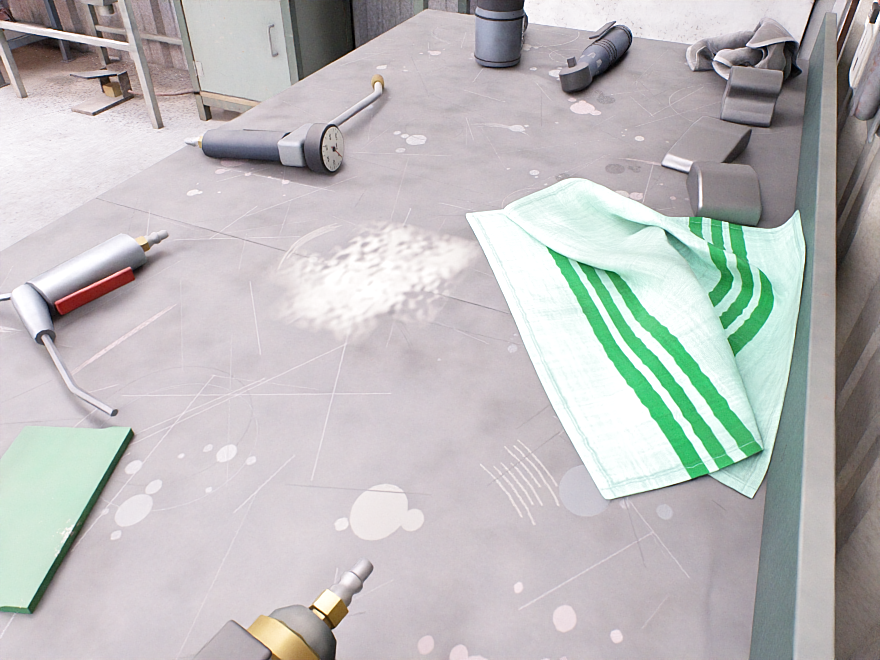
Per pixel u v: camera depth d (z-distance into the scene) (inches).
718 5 79.67
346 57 40.93
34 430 17.60
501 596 14.23
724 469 16.77
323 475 16.64
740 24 79.76
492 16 37.61
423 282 22.96
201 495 16.15
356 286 22.72
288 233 25.32
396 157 30.38
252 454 17.13
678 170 29.39
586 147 31.33
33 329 19.66
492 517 15.74
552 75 38.75
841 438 20.70
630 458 17.01
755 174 26.32
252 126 32.90
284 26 103.07
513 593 14.28
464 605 14.07
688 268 21.46
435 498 16.14
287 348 20.29
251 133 29.06
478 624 13.76
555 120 33.74
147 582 14.42
